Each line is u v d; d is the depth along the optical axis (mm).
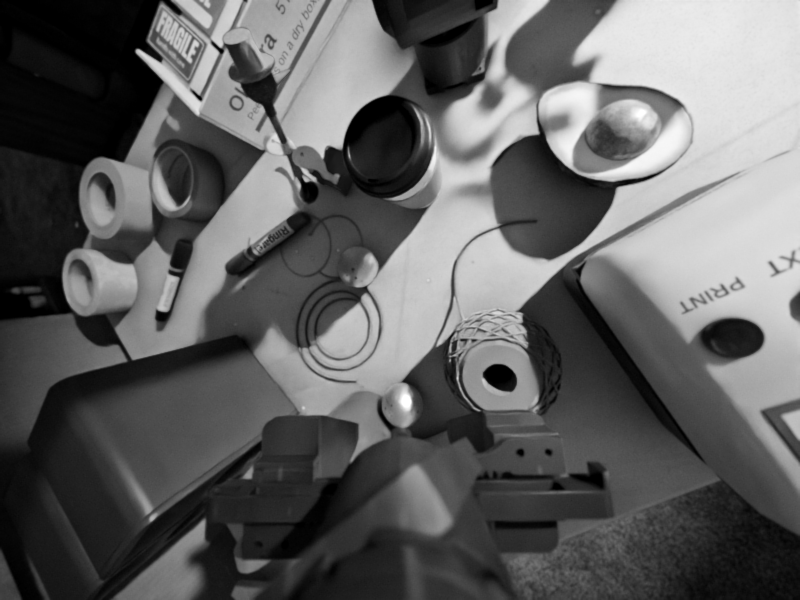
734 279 121
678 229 137
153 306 447
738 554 787
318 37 289
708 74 198
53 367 452
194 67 287
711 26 195
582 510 109
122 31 1356
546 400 191
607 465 240
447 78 240
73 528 224
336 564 59
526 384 191
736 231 122
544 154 237
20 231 2147
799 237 113
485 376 218
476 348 202
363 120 183
